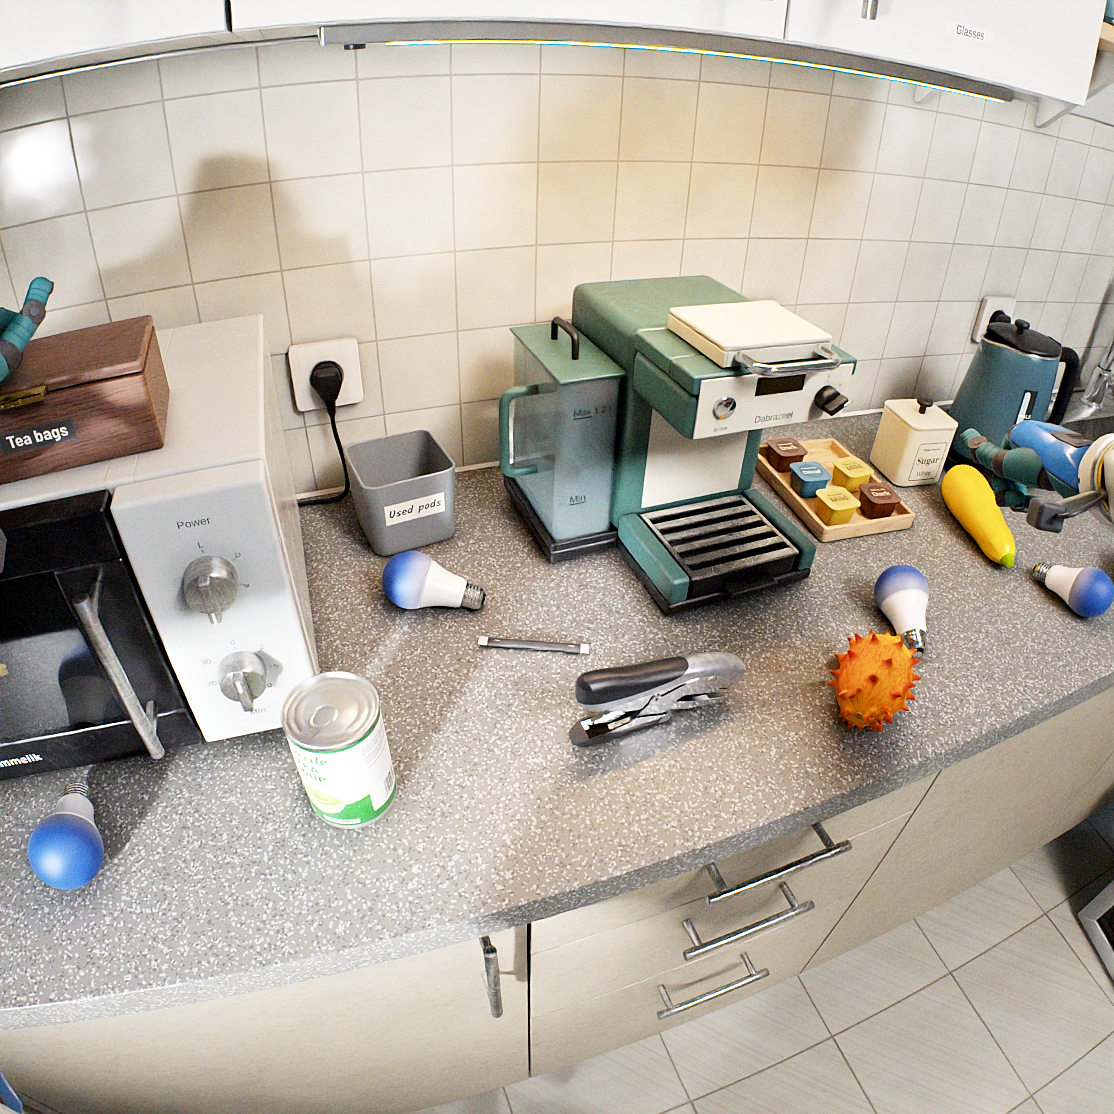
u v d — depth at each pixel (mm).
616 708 635
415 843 565
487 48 693
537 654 738
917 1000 1253
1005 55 540
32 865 469
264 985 488
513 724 666
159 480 482
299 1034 657
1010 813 1052
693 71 774
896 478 1012
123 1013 458
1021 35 530
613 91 763
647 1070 1168
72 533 454
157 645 534
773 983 1142
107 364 465
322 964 493
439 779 615
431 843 566
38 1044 531
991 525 875
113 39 348
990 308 1141
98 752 574
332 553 855
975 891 1437
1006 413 970
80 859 479
